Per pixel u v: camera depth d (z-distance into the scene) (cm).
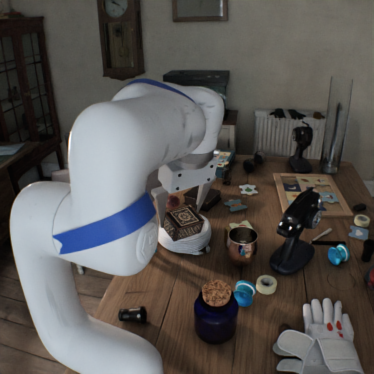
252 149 268.4
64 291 37.9
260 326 72.0
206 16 221.7
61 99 276.4
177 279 87.2
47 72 258.3
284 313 75.0
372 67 216.4
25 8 238.7
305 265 89.9
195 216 61.2
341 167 148.0
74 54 253.8
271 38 222.3
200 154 48.0
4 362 133.1
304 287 82.3
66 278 38.2
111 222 25.8
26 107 236.4
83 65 257.5
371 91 225.3
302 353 62.6
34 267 33.3
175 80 219.8
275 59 229.4
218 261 93.4
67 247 28.3
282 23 215.4
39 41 246.1
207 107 43.4
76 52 252.6
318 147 244.0
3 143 192.6
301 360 62.0
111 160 24.5
